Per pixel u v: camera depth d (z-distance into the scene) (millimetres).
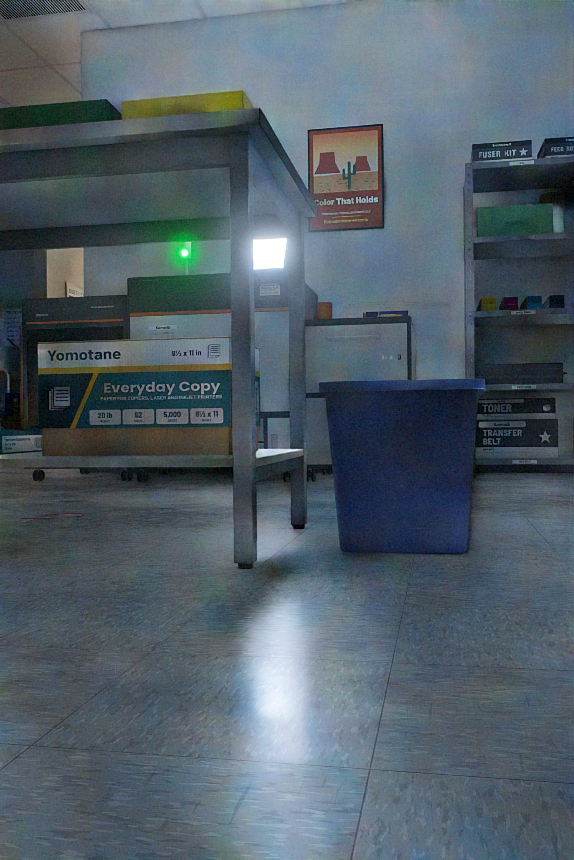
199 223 2276
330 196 4761
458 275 4633
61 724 783
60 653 1028
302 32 4796
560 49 4521
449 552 1765
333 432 1802
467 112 4619
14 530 2260
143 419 1834
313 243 4791
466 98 4619
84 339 4776
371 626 1148
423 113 4665
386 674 928
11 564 1700
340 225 4750
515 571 1558
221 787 643
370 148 4715
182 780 657
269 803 615
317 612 1237
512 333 4579
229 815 597
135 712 814
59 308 4207
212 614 1231
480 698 844
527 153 4208
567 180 4383
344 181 4744
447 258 4645
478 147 4254
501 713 800
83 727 775
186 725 777
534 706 818
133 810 606
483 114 4602
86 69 5056
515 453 4209
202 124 1588
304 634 1108
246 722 783
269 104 4837
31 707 831
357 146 4729
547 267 4541
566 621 1164
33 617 1224
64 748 724
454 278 4638
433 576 1516
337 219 4753
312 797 624
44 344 1879
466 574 1532
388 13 4700
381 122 4711
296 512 2218
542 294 4547
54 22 4941
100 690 883
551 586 1412
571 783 643
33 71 5618
